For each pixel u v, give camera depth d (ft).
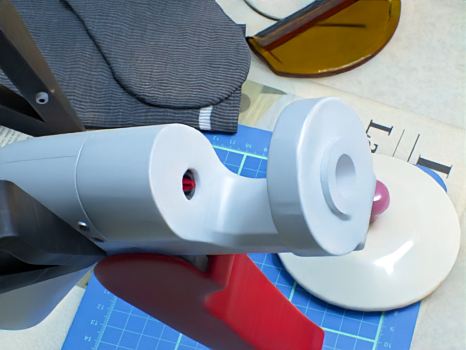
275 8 2.774
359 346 2.298
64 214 1.469
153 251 1.541
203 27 2.679
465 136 2.582
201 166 1.471
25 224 1.295
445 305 2.362
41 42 2.651
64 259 1.403
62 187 1.452
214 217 1.474
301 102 1.346
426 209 2.399
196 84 2.589
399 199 2.400
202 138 1.476
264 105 2.622
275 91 2.643
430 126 2.596
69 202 1.454
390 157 2.495
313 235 1.309
